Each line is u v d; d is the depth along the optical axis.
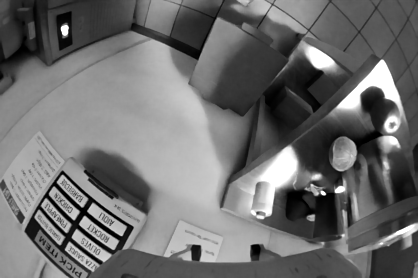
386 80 0.117
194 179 0.505
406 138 0.131
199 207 0.454
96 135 0.440
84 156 0.384
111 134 0.468
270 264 0.082
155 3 0.860
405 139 0.134
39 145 0.305
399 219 0.062
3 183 0.153
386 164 0.136
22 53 0.392
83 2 0.412
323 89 0.658
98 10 0.550
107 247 0.210
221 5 0.773
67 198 0.222
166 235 0.365
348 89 0.185
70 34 0.490
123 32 0.923
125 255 0.092
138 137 0.508
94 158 0.398
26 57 0.404
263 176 0.429
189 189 0.478
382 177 0.134
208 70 0.574
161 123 0.583
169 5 0.856
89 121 0.453
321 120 0.242
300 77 0.734
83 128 0.429
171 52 0.956
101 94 0.537
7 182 0.168
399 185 0.092
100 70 0.608
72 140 0.387
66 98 0.449
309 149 0.299
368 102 0.165
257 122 0.703
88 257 0.172
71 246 0.166
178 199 0.444
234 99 0.627
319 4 0.506
